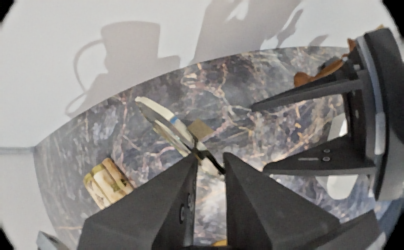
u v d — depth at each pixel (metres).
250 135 0.204
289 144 0.194
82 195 0.237
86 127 0.249
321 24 0.125
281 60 0.208
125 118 0.235
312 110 0.192
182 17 0.118
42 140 0.289
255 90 0.210
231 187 0.063
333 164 0.050
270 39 0.182
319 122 0.188
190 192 0.063
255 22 0.140
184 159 0.086
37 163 0.292
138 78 0.219
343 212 0.150
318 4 0.084
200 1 0.099
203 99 0.219
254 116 0.206
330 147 0.069
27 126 0.161
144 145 0.225
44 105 0.148
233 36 0.168
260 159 0.198
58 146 0.265
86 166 0.240
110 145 0.235
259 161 0.198
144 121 0.229
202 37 0.161
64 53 0.091
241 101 0.211
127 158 0.227
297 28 0.147
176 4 0.098
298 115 0.196
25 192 0.196
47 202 0.268
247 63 0.216
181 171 0.061
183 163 0.076
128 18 0.096
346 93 0.060
